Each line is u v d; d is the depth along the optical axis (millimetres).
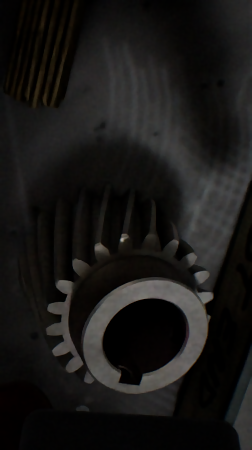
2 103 321
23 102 322
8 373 359
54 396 367
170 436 172
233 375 343
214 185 346
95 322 302
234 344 345
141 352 322
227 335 349
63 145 330
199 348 312
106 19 317
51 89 307
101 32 318
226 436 173
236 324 345
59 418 177
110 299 300
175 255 319
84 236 317
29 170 331
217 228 352
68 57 306
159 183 342
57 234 322
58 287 311
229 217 351
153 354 319
